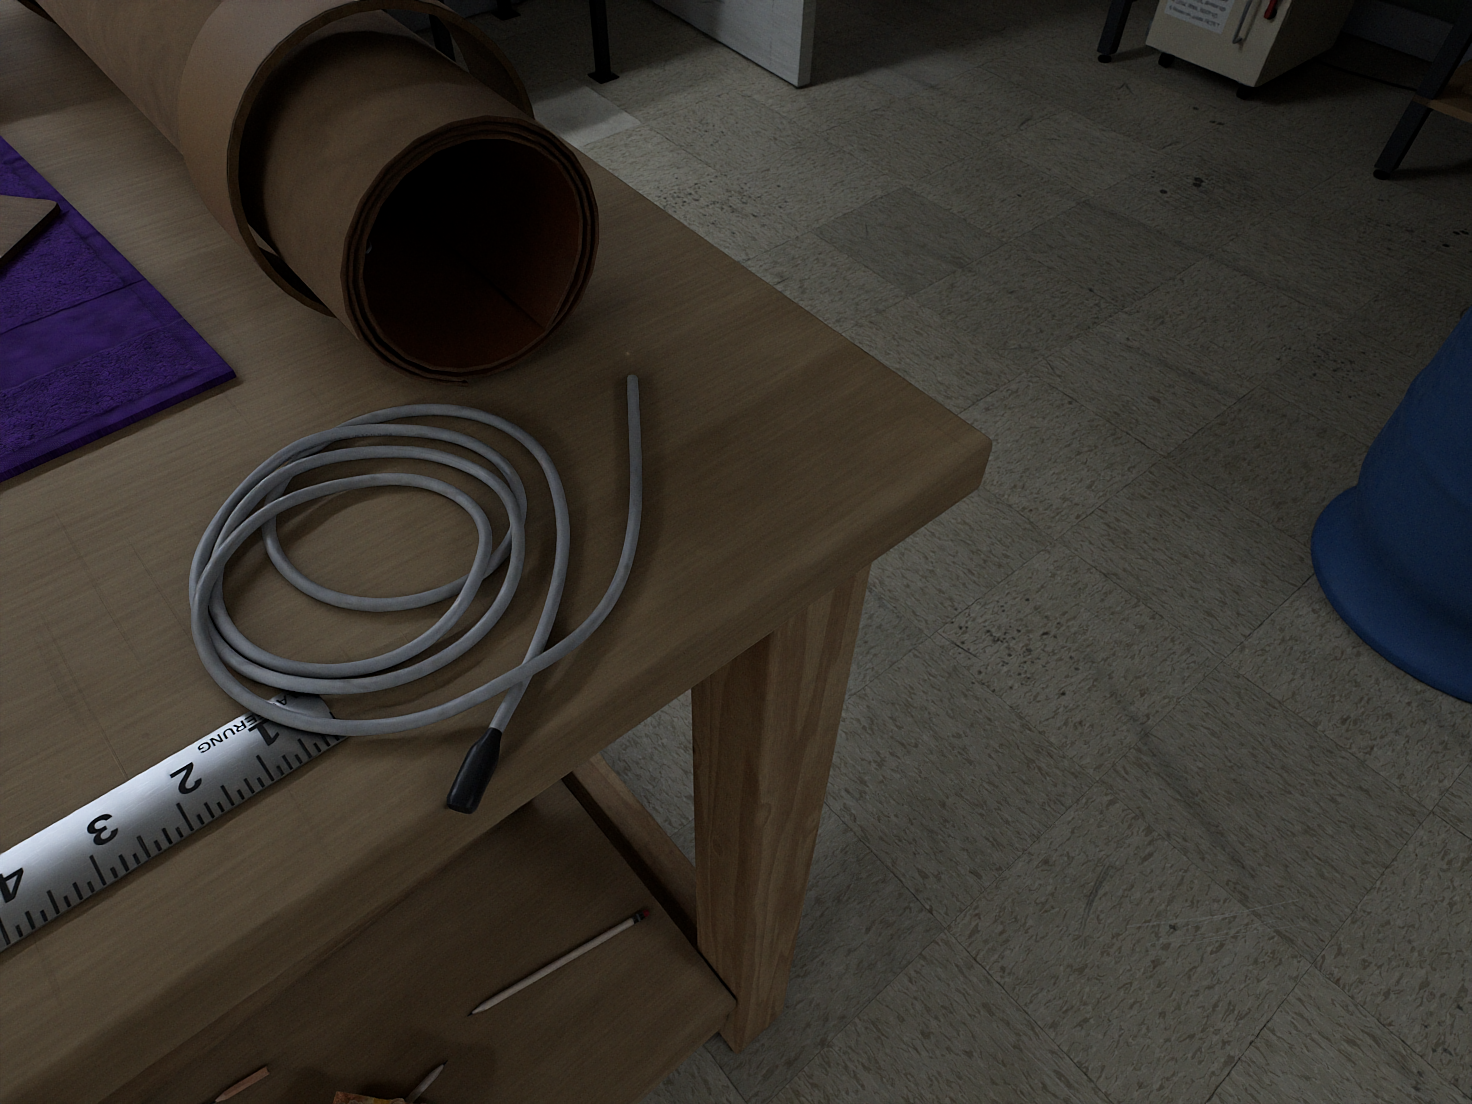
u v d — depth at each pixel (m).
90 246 0.499
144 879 0.298
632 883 1.011
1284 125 2.526
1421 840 1.282
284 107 0.387
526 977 0.945
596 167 0.572
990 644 1.461
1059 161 2.387
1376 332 1.977
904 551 1.574
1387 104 2.609
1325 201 2.294
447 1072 0.896
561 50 2.702
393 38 0.409
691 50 2.726
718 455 0.422
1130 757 1.346
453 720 0.335
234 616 0.361
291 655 0.350
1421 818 1.302
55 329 0.456
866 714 1.378
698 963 0.962
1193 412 1.809
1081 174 2.350
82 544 0.380
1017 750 1.348
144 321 0.462
